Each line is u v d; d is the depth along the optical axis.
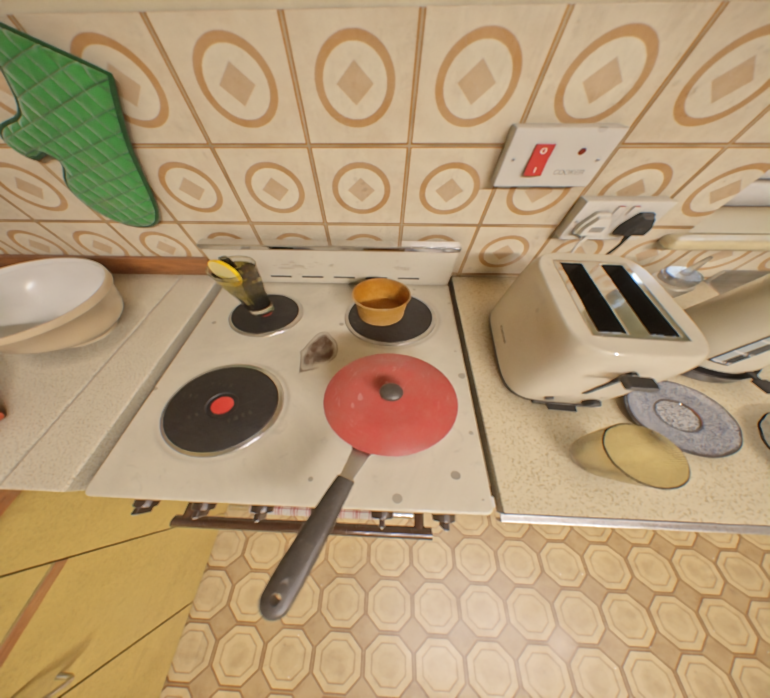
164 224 0.544
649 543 0.951
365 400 0.329
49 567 0.440
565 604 0.853
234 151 0.412
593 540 0.959
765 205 0.583
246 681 0.758
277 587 0.221
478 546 0.951
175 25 0.295
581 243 0.547
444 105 0.350
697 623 0.823
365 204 0.486
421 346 0.514
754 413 0.416
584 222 0.465
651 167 0.409
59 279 0.536
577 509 0.335
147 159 0.428
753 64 0.305
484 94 0.338
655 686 0.745
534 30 0.288
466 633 0.814
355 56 0.312
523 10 0.276
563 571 0.905
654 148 0.386
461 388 0.453
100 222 0.546
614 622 0.826
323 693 0.743
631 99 0.337
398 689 0.746
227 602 0.864
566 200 0.464
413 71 0.321
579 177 0.403
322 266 0.589
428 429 0.310
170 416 0.417
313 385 0.460
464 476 0.364
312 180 0.449
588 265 0.384
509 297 0.458
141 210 0.486
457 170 0.425
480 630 0.818
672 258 0.574
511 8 0.275
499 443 0.389
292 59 0.316
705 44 0.292
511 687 0.746
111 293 0.484
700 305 0.434
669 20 0.278
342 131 0.382
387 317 0.510
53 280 0.534
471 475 0.364
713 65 0.307
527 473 0.363
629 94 0.333
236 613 0.847
